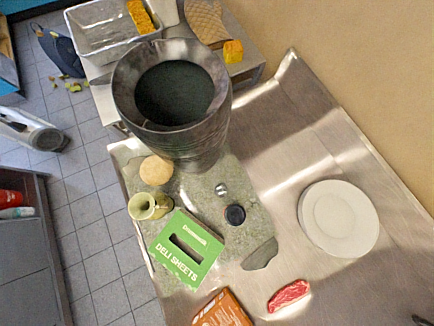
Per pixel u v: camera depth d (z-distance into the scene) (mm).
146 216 316
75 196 1396
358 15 340
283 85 603
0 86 1470
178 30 615
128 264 1255
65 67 1587
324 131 524
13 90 1543
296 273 447
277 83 621
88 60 529
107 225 1332
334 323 417
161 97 332
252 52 585
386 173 406
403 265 452
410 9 275
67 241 1299
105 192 1405
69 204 1378
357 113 426
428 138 324
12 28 1936
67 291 1206
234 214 405
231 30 615
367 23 332
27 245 1048
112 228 1326
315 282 441
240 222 399
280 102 597
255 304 428
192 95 355
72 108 1635
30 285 972
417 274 446
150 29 559
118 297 1196
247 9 630
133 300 1191
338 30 384
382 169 411
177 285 437
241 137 559
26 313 902
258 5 572
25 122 1232
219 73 228
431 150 327
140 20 572
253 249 464
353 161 476
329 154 542
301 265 453
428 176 350
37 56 1819
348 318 419
